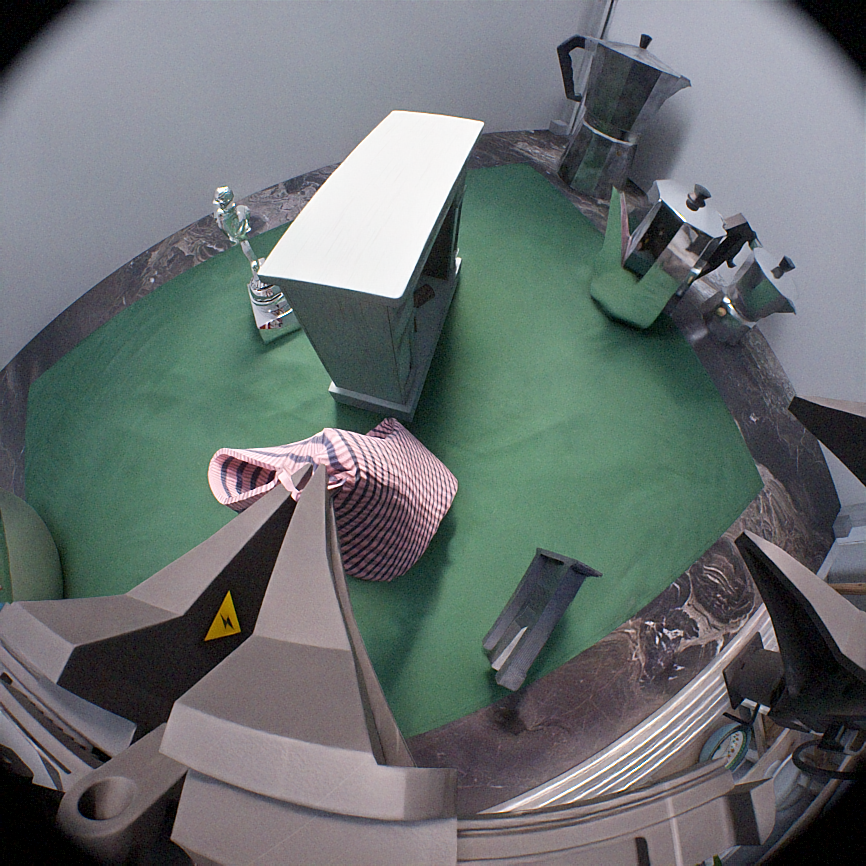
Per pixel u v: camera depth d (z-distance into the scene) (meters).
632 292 0.319
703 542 0.295
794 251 0.280
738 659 0.218
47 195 0.215
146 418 0.322
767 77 0.156
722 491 0.314
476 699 0.249
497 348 0.359
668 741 0.199
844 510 0.292
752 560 0.086
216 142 0.333
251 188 0.438
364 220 0.159
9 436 0.301
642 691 0.245
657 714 0.228
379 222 0.159
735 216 0.238
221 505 0.297
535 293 0.385
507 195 0.448
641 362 0.361
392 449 0.167
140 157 0.279
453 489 0.261
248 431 0.322
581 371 0.354
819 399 0.096
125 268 0.403
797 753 0.076
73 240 0.302
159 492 0.297
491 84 0.416
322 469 0.090
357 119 0.409
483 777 0.218
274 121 0.351
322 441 0.101
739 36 0.141
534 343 0.362
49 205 0.228
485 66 0.377
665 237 0.251
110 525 0.279
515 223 0.426
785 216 0.267
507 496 0.310
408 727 0.237
